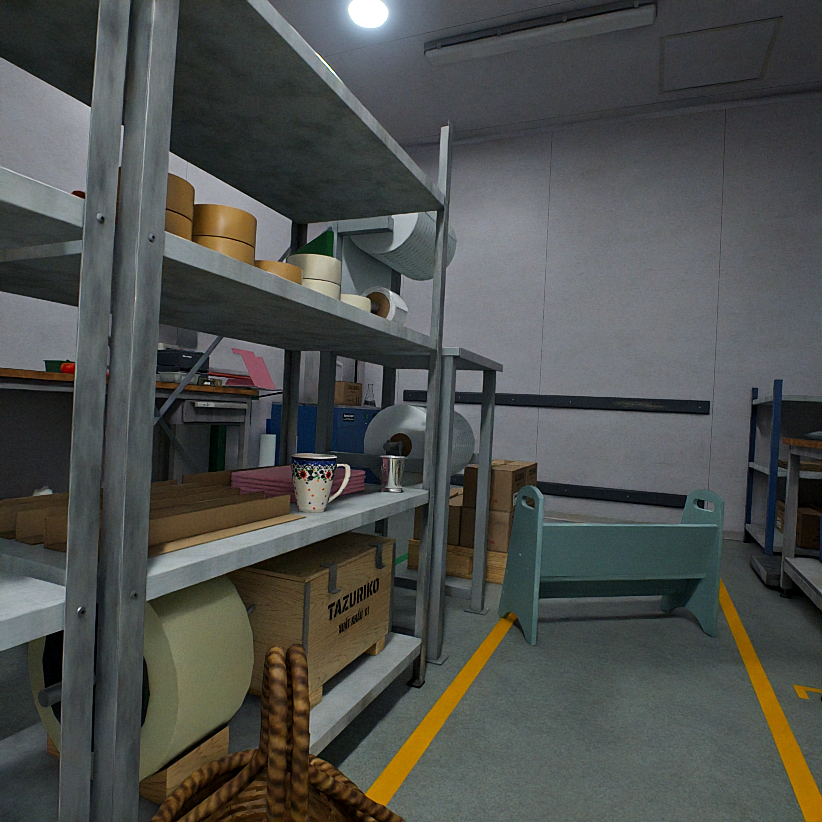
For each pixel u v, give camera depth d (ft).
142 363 2.047
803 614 7.277
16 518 2.503
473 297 14.433
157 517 2.775
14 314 7.905
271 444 12.556
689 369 12.431
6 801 2.654
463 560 8.246
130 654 2.055
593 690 4.965
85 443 1.851
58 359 8.548
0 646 1.635
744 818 3.370
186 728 2.683
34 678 3.009
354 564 4.137
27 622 1.708
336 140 3.754
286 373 5.507
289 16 10.209
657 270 12.724
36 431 8.287
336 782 1.544
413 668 4.996
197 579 2.374
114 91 1.876
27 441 8.169
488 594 7.543
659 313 12.694
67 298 3.161
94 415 1.877
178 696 2.603
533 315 13.820
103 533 2.045
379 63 11.511
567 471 13.433
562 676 5.215
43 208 1.692
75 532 1.832
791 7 9.210
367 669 4.310
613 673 5.324
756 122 11.976
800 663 5.715
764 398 10.583
